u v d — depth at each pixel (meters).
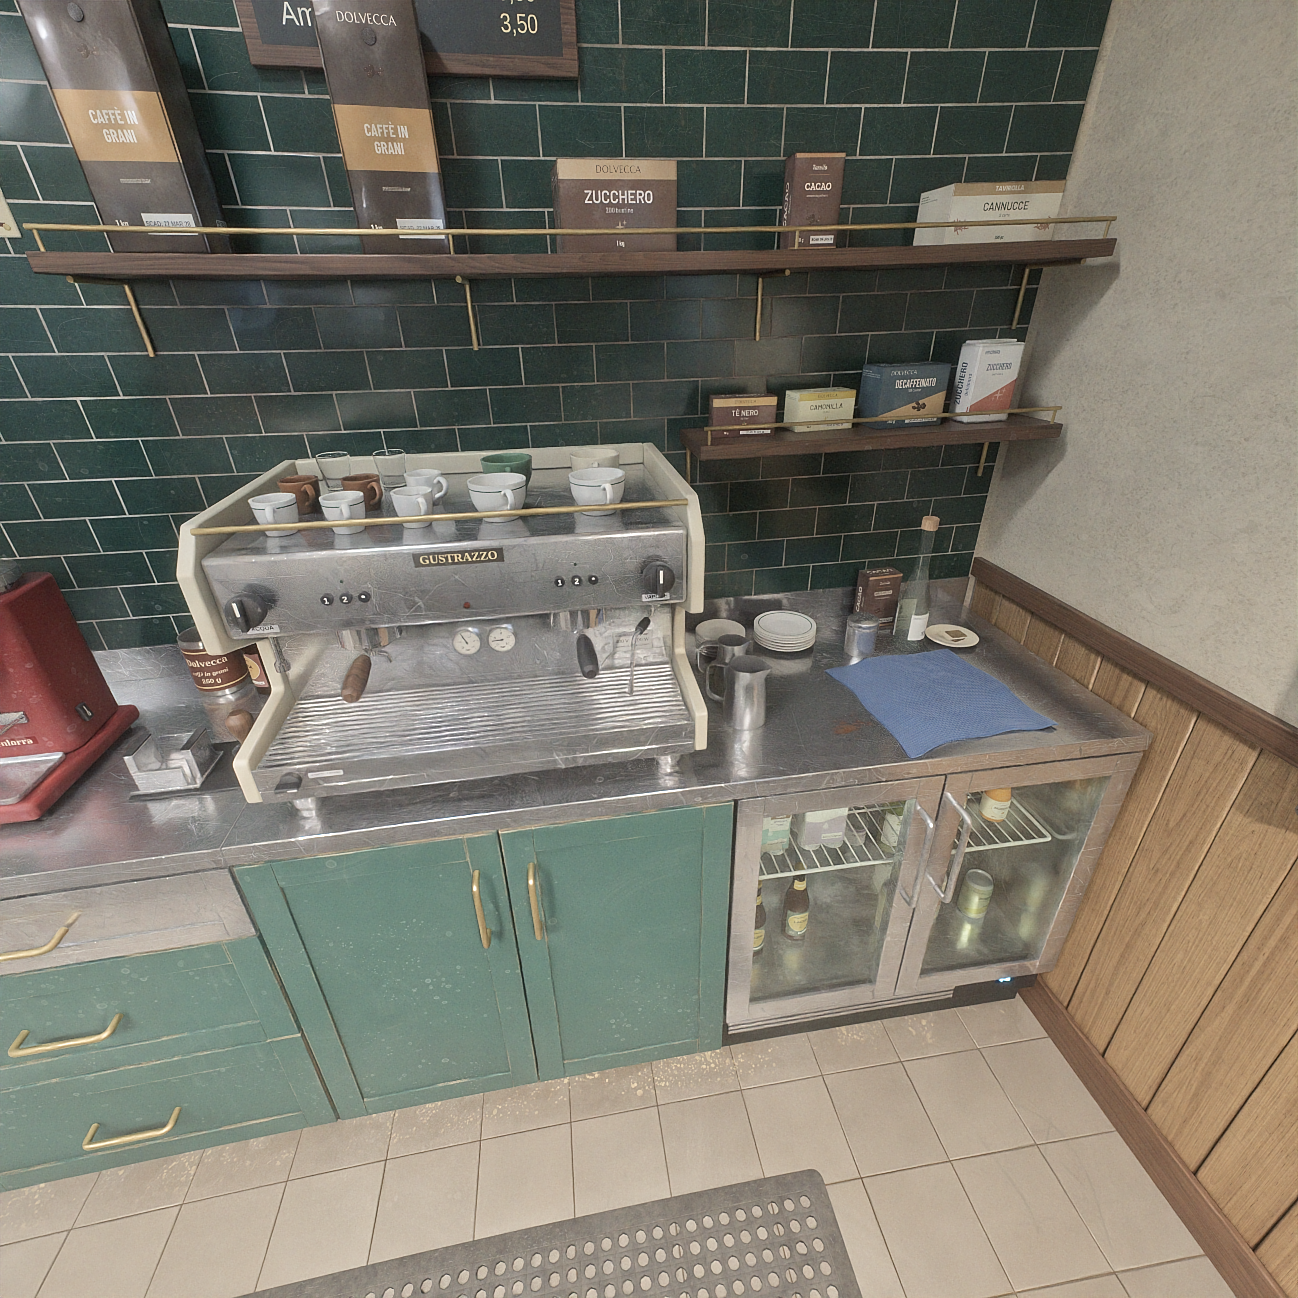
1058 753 1.214
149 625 1.450
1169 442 1.182
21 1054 1.097
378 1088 1.369
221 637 0.941
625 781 1.136
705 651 1.509
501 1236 1.305
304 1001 1.208
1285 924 1.074
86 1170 1.325
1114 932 1.409
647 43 1.125
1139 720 1.294
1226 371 1.080
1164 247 1.166
